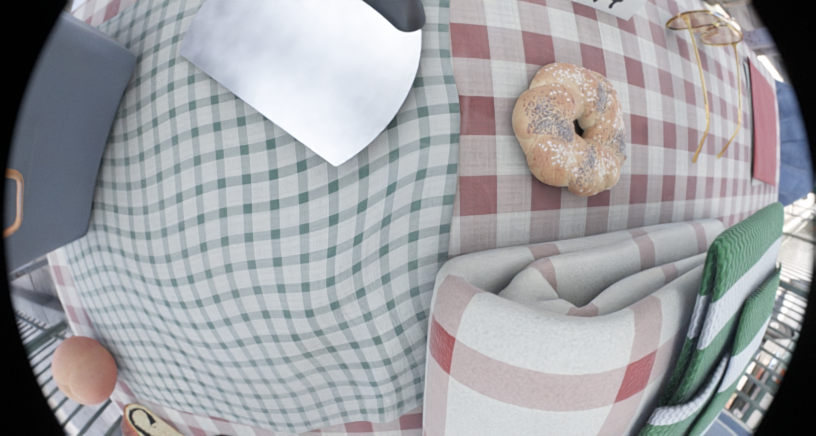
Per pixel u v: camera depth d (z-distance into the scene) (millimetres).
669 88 164
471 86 152
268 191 153
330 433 201
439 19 140
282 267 163
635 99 163
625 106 163
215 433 194
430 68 146
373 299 173
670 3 145
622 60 155
